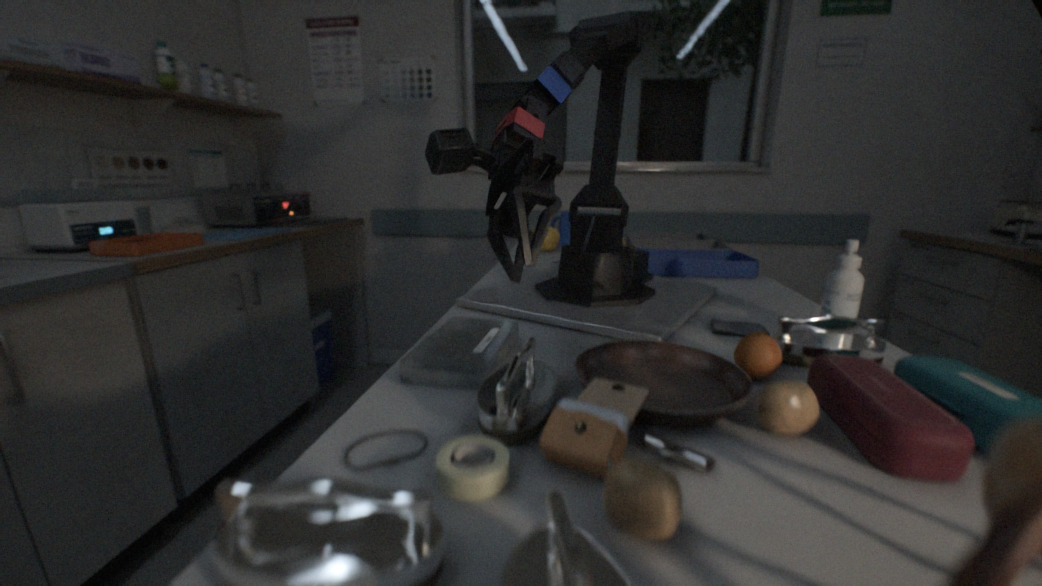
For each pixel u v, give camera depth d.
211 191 2.294
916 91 2.073
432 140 0.479
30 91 1.522
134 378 1.303
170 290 1.406
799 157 2.217
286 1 2.373
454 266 2.629
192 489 1.518
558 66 0.554
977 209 2.162
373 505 0.243
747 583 0.255
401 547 0.244
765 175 2.261
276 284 1.900
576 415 0.354
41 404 1.075
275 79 2.491
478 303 0.773
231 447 1.685
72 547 1.153
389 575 0.228
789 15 2.082
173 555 1.404
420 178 2.521
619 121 0.782
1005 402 0.368
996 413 0.361
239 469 1.819
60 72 1.411
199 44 2.194
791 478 0.344
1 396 0.995
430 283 2.679
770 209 2.299
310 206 2.483
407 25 2.318
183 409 1.471
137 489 1.326
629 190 2.376
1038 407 0.358
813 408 0.383
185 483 1.490
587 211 2.422
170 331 1.412
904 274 2.066
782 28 2.154
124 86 1.616
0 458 0.995
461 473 0.320
